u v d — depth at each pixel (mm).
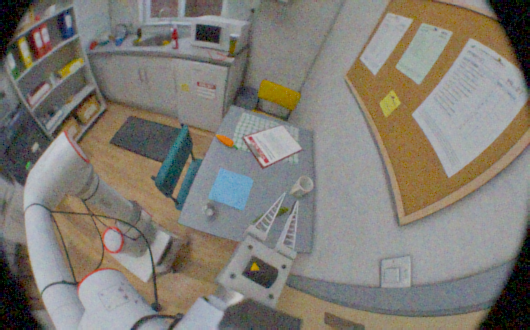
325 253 514
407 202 258
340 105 743
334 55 930
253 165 784
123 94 1419
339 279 378
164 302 726
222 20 950
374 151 439
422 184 228
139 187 1181
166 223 1101
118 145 1315
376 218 351
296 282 586
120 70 1129
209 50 1096
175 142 668
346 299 295
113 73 1153
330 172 693
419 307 101
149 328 61
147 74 1189
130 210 437
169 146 1502
